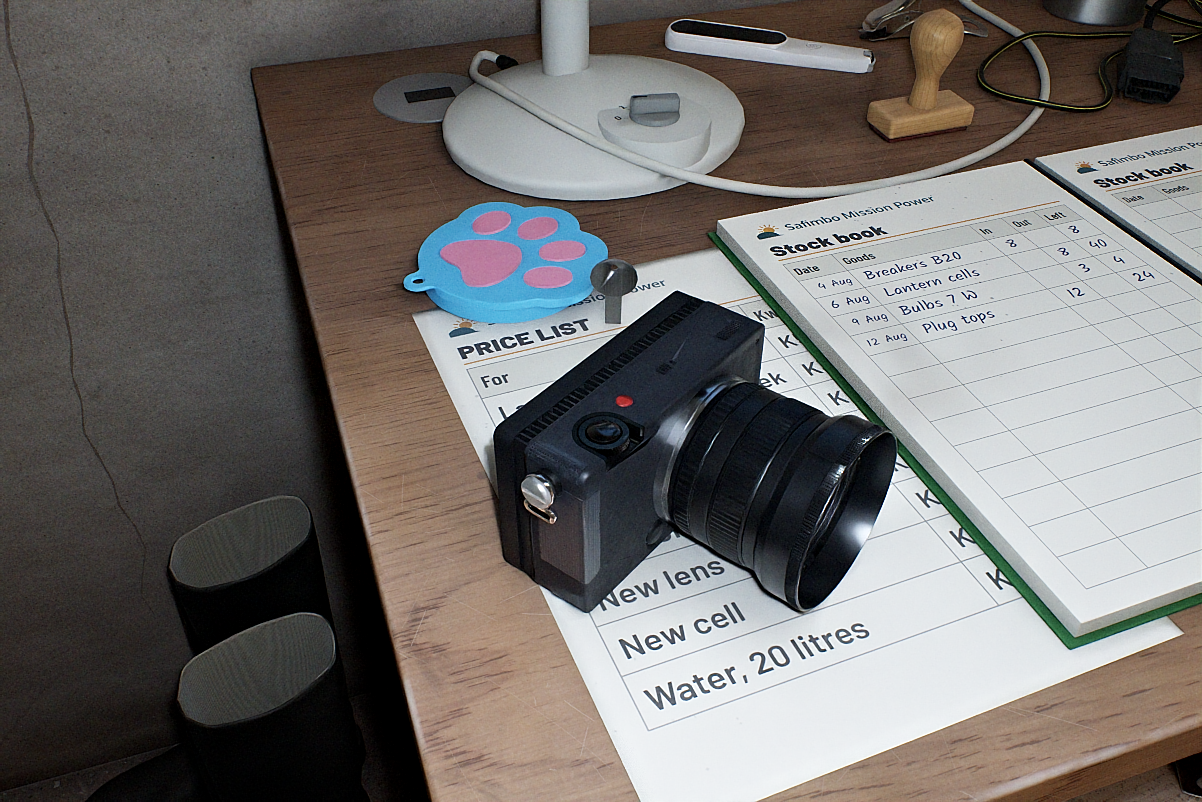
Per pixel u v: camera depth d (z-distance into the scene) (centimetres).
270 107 71.6
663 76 69.2
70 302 83.7
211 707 89.2
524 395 49.2
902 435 46.5
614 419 37.3
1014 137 68.5
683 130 63.0
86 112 75.5
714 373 39.8
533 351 51.7
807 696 37.1
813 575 41.1
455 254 55.5
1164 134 67.7
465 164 64.2
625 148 62.5
